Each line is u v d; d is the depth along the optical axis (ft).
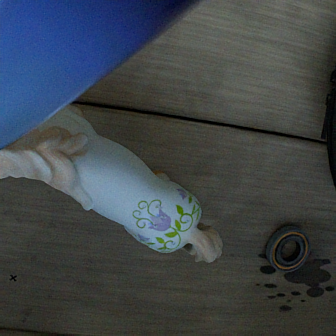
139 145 0.744
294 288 0.875
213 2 0.716
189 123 0.754
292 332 0.902
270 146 0.793
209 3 0.715
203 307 0.838
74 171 0.459
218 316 0.850
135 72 0.717
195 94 0.745
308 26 0.760
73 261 0.764
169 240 0.535
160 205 0.520
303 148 0.808
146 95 0.729
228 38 0.735
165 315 0.825
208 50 0.733
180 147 0.759
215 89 0.750
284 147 0.799
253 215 0.816
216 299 0.840
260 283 0.853
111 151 0.524
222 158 0.779
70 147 0.458
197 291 0.827
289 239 0.814
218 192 0.791
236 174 0.791
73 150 0.462
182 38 0.720
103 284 0.785
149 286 0.804
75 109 0.653
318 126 0.806
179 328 0.838
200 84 0.743
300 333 0.908
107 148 0.524
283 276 0.862
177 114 0.748
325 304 0.905
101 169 0.498
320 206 0.844
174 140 0.754
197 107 0.751
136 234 0.539
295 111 0.790
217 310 0.846
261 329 0.881
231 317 0.857
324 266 0.880
